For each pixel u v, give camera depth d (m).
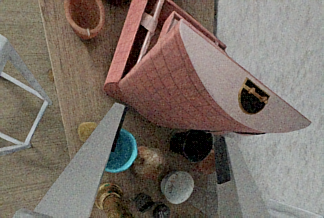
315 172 0.280
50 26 0.300
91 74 0.339
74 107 0.344
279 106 0.145
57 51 0.313
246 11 0.336
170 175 0.403
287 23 0.280
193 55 0.111
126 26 0.273
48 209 0.055
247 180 0.078
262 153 0.356
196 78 0.120
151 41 0.315
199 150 0.405
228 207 0.075
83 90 0.342
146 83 0.181
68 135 0.353
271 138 0.334
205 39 0.110
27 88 0.914
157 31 0.314
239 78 0.126
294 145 0.301
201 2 0.370
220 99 0.127
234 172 0.079
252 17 0.328
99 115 0.363
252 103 0.135
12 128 1.049
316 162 0.277
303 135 0.286
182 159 0.456
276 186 0.341
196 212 0.519
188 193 0.430
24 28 0.951
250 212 0.068
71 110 0.344
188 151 0.427
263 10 0.309
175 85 0.144
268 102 0.140
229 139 0.093
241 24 0.350
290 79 0.290
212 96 0.124
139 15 0.252
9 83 0.990
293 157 0.305
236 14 0.355
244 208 0.069
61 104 0.336
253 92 0.130
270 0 0.296
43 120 1.090
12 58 0.407
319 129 0.266
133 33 0.256
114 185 0.405
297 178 0.305
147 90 0.191
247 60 0.351
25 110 1.047
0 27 0.919
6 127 1.038
